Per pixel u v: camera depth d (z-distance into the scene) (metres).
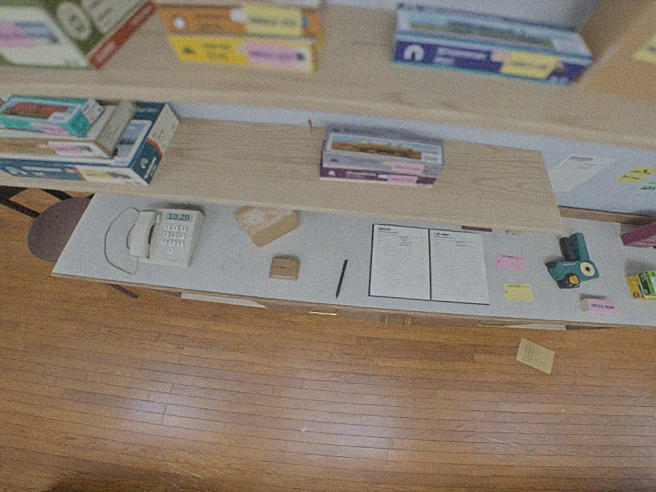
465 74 0.348
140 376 1.453
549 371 1.534
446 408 1.448
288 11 0.268
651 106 0.343
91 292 1.640
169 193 0.591
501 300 0.833
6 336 1.499
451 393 1.482
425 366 1.541
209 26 0.285
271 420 1.394
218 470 1.284
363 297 0.823
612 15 0.298
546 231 0.593
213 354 1.524
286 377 1.491
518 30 0.321
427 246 0.889
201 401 1.417
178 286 0.814
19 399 1.364
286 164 0.637
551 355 1.576
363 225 0.929
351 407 1.437
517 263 0.887
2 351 1.462
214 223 0.911
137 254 0.794
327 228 0.919
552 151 0.693
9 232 1.791
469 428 1.407
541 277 0.871
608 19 0.303
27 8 0.250
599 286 0.864
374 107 0.317
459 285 0.836
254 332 1.588
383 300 0.822
